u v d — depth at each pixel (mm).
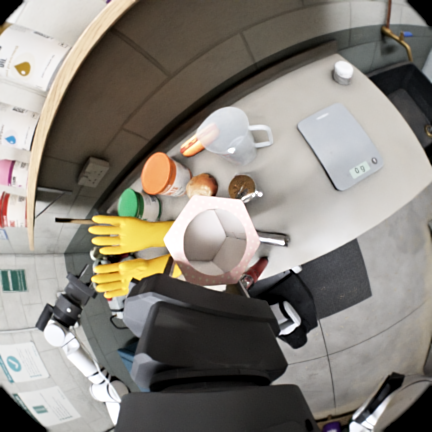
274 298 1016
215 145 510
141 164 613
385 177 263
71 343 254
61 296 290
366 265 845
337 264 966
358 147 292
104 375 238
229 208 160
